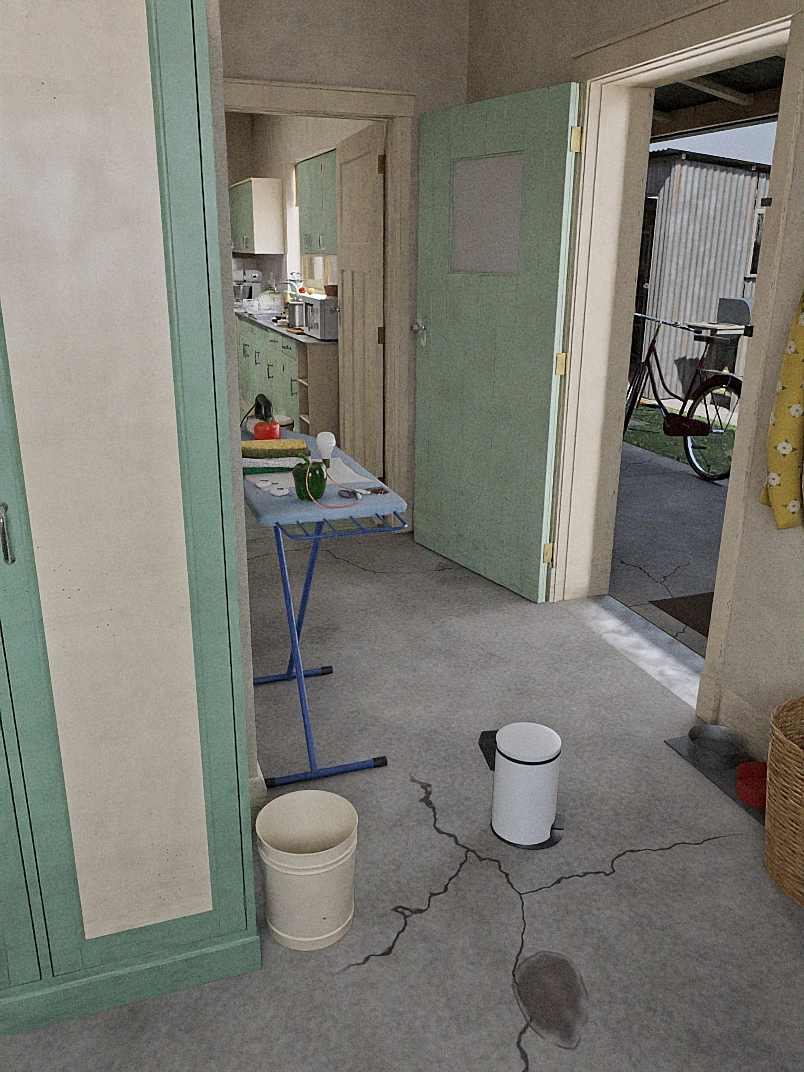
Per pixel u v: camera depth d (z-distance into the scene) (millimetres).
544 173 3314
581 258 3360
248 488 2277
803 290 2187
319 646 3369
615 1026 1736
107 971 1739
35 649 1493
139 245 1361
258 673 3151
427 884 2117
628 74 3000
